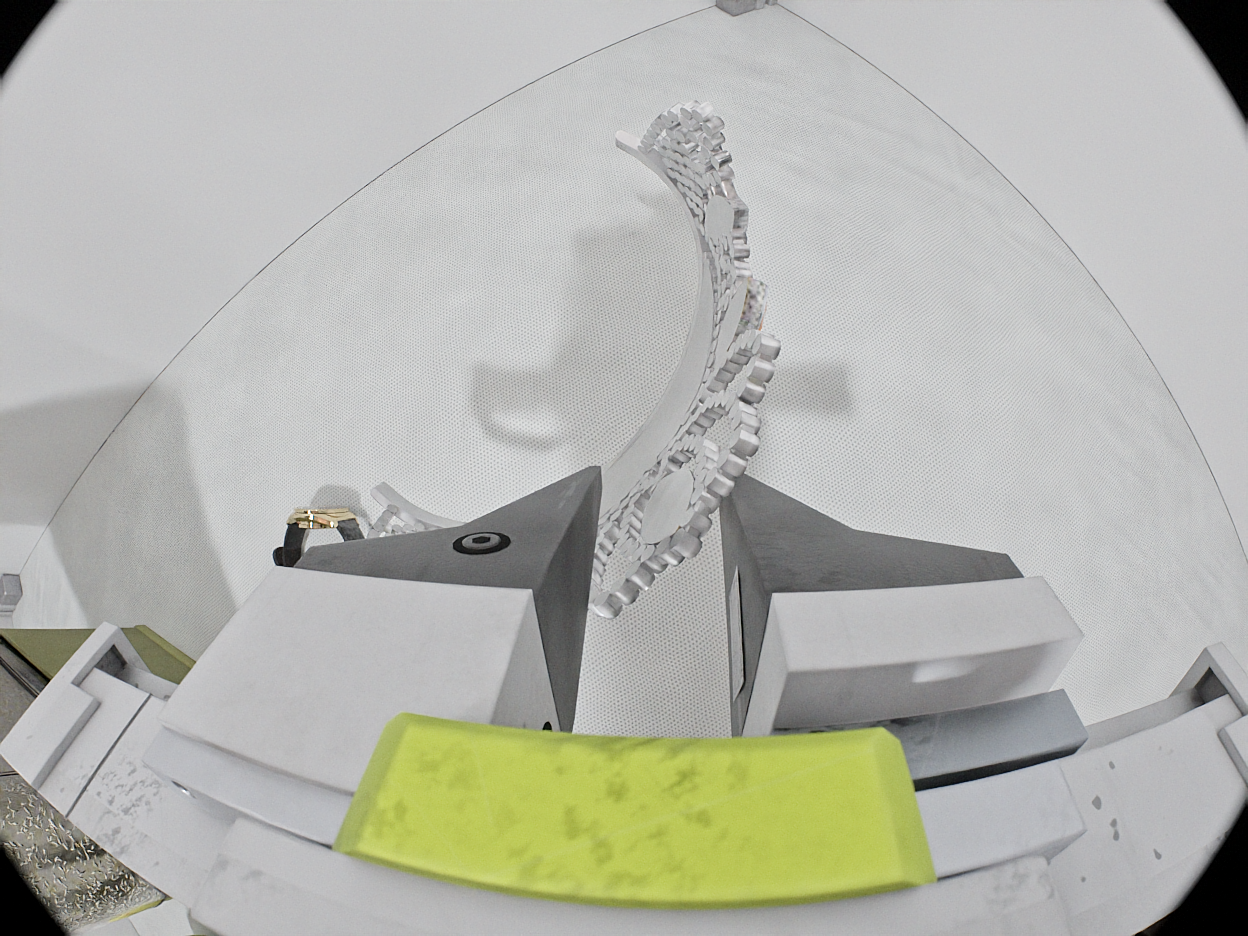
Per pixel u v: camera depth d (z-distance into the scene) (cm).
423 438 31.1
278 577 5.9
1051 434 26.7
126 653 6.0
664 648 27.2
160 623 30.9
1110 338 27.2
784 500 8.8
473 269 33.2
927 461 27.5
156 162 22.0
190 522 32.2
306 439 32.2
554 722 6.7
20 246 17.5
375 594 5.7
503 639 5.0
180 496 32.8
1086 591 24.3
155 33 15.2
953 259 29.8
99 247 23.0
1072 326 27.8
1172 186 17.3
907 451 27.7
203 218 28.3
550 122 35.6
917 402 28.2
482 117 36.6
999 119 27.3
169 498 33.0
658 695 26.7
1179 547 23.4
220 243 31.1
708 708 26.2
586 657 27.5
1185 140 14.5
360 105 29.7
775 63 35.0
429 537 7.4
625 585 9.9
